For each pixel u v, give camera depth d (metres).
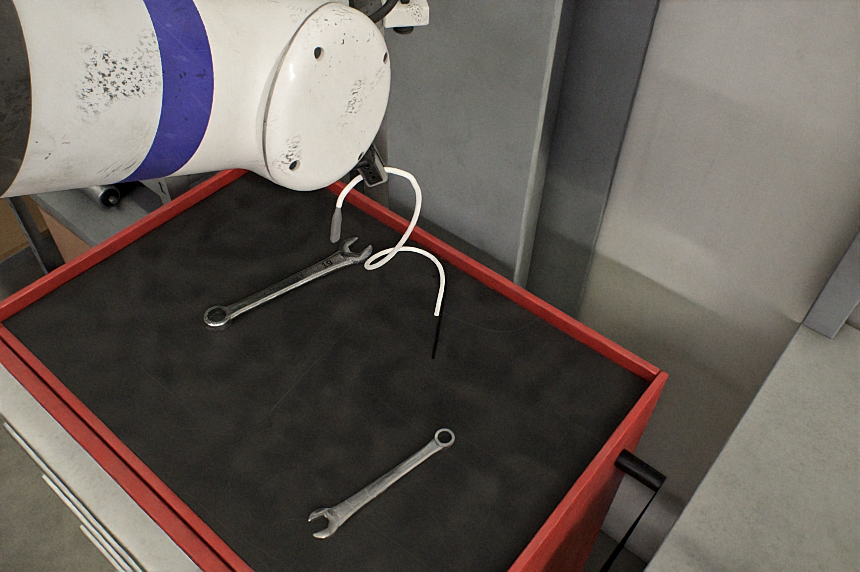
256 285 0.892
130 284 0.888
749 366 1.096
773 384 0.846
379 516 0.691
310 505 0.697
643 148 1.002
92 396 0.777
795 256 0.942
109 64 0.268
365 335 0.841
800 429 0.805
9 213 2.023
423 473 0.723
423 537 0.678
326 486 0.711
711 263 1.036
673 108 0.938
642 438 1.366
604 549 1.628
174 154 0.317
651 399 0.777
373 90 0.395
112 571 1.572
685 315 1.123
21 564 1.578
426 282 0.901
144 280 0.893
